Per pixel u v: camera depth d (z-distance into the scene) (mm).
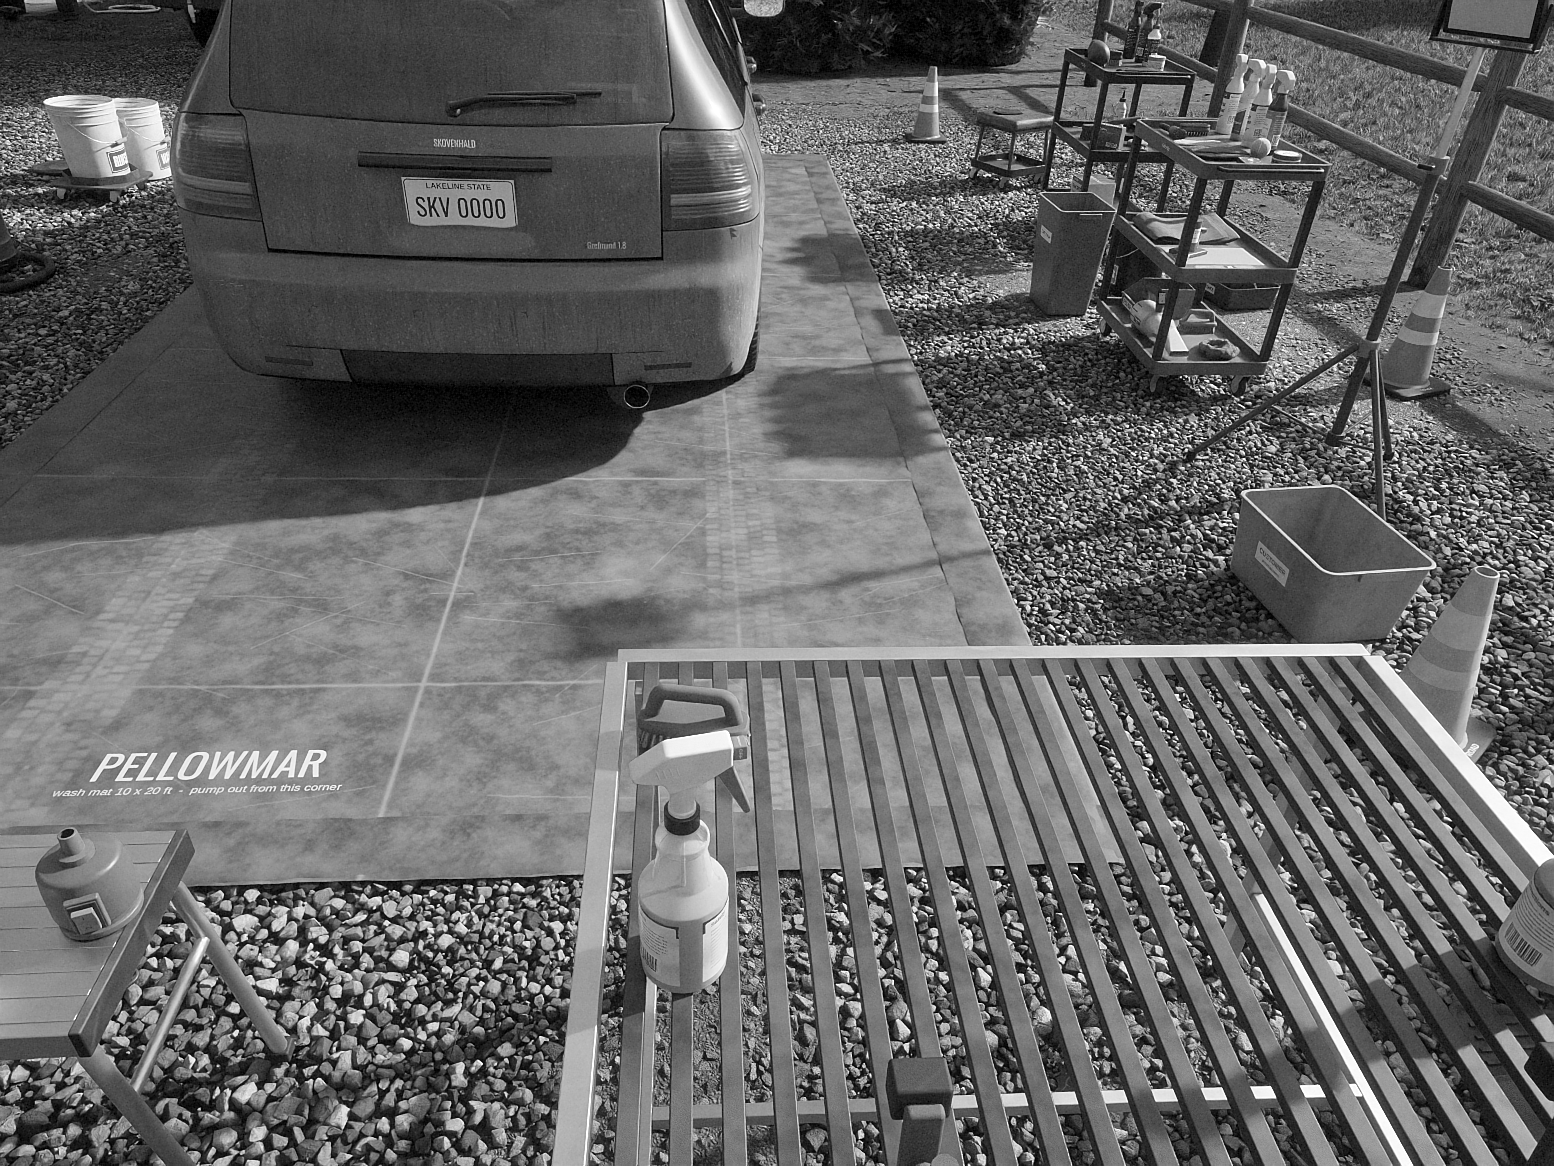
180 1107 1746
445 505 3300
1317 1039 1097
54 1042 1297
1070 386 4239
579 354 3296
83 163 5592
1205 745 2544
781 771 2403
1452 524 3438
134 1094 1417
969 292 5109
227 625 2768
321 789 2309
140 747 2395
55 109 5445
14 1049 1299
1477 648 2396
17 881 1471
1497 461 3849
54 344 4198
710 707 1418
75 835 1355
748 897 2124
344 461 3502
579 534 3190
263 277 3143
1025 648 1614
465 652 2710
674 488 3440
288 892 2092
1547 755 2573
